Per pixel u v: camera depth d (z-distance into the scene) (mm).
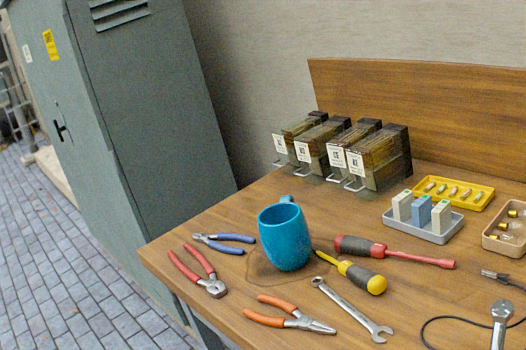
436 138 1012
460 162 983
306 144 1057
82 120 1588
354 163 956
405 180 1014
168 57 1527
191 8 1806
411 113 1040
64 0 1263
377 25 1139
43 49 1682
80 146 1814
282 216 856
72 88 1519
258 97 1725
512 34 844
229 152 2103
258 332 701
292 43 1436
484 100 861
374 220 904
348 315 684
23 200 4077
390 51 1147
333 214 967
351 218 934
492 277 651
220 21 1689
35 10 1553
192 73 1595
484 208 828
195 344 1829
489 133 885
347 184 980
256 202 1105
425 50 1056
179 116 1598
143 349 1863
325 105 1271
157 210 1613
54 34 1439
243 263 888
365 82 1113
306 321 680
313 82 1266
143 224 1589
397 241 820
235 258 911
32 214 3673
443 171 1002
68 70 1465
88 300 2299
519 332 536
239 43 1660
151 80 1506
